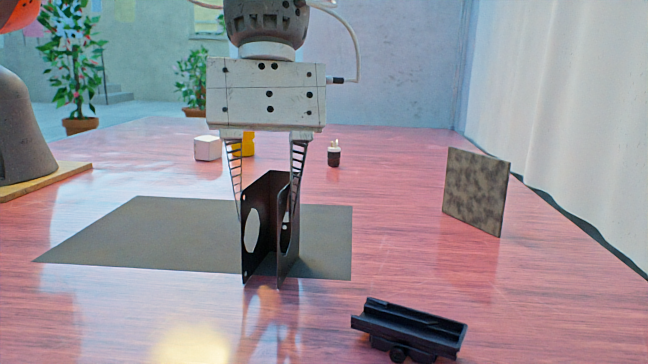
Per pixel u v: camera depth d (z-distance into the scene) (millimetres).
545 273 599
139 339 434
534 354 431
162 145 1341
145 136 1474
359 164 1182
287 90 525
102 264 583
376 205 855
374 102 2058
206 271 573
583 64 827
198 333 446
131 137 1449
